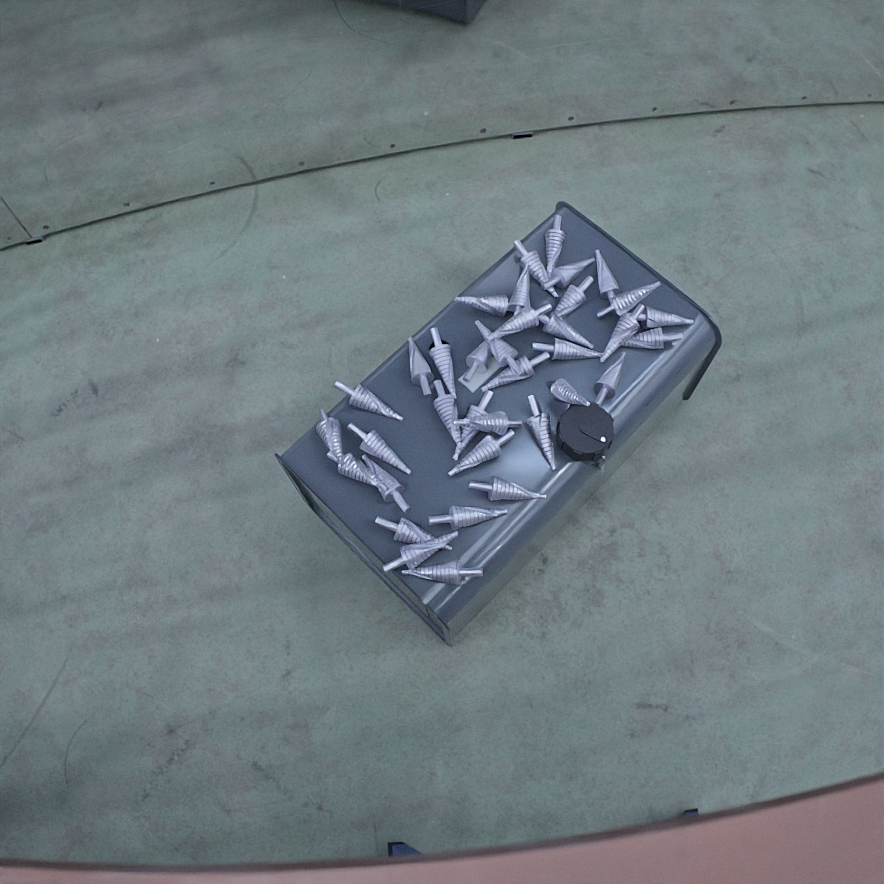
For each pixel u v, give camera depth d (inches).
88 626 48.53
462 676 47.14
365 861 14.51
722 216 57.55
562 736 45.77
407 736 46.03
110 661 47.76
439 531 40.01
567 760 45.29
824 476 50.59
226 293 56.29
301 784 45.16
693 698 46.22
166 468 51.98
